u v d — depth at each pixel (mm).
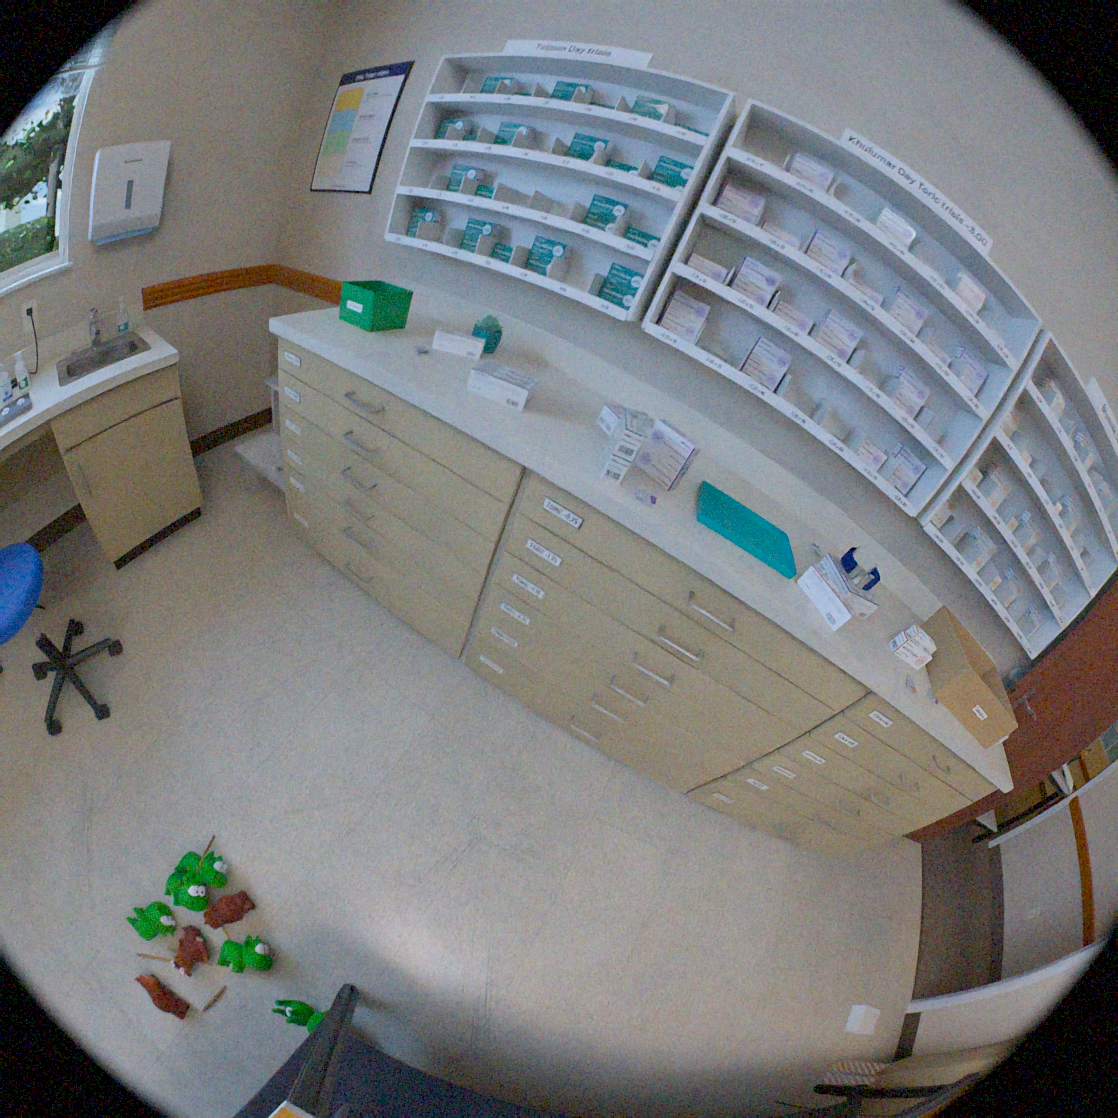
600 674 915
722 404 917
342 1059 240
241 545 1261
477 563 897
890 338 606
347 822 809
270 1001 350
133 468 808
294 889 616
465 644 1139
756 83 400
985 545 646
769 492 959
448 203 876
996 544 653
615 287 823
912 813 695
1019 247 270
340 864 719
